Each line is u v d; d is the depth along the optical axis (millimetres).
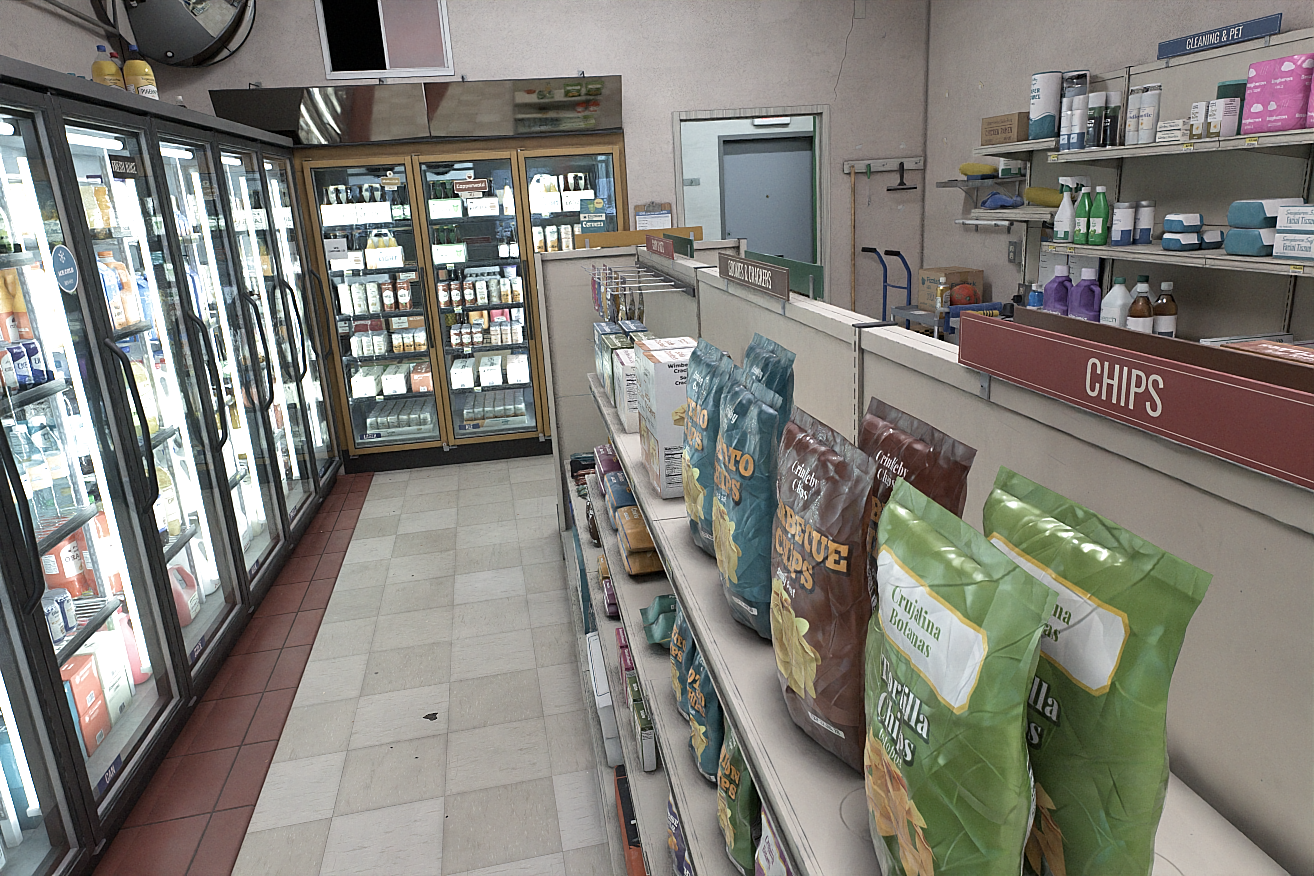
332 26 7032
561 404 3834
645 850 1530
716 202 7898
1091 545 528
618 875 1923
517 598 3618
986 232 4888
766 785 778
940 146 5309
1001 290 4794
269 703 2937
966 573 510
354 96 4749
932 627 525
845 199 5499
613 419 1976
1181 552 706
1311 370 636
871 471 666
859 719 732
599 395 2223
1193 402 661
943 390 1080
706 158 7783
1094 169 3859
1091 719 507
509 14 4911
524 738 2677
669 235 3177
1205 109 2839
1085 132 3485
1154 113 3086
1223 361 714
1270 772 641
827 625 730
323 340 5214
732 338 2144
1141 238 3310
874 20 5247
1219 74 3151
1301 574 598
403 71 4891
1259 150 2790
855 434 1368
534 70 5006
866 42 5273
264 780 2553
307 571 3996
